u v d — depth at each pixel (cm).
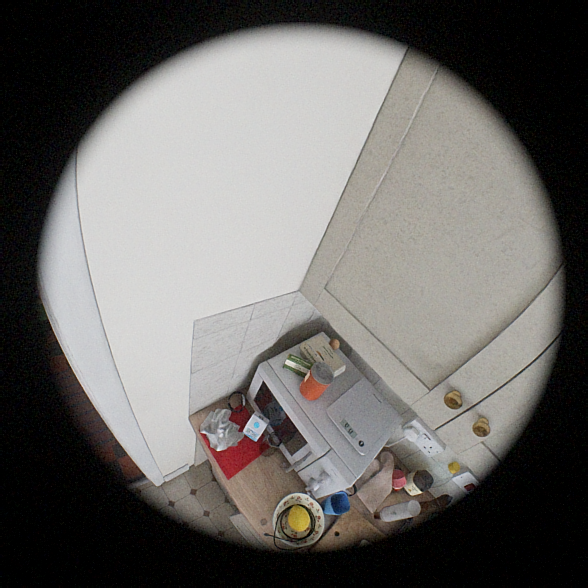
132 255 30.5
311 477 67.4
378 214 47.2
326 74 30.3
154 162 25.0
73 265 24.6
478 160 32.7
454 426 42.7
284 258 54.1
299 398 70.7
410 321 46.9
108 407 44.4
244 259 45.8
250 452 75.3
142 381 49.5
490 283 35.3
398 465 87.8
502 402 35.6
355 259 53.4
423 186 39.8
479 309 37.3
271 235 46.3
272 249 49.3
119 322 35.9
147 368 47.9
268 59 24.5
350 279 55.4
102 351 35.6
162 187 27.5
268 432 83.0
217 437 73.2
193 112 24.0
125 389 47.3
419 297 44.6
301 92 30.2
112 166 22.3
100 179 22.2
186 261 37.4
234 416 82.9
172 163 26.4
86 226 24.1
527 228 29.9
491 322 36.2
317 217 51.9
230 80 23.9
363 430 67.3
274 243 48.4
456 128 33.6
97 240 26.1
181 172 27.9
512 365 33.9
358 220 49.9
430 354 45.0
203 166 29.2
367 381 84.9
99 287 29.9
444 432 44.5
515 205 30.5
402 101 37.8
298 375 77.0
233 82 24.3
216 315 51.0
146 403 56.2
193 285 41.7
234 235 40.3
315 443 62.1
